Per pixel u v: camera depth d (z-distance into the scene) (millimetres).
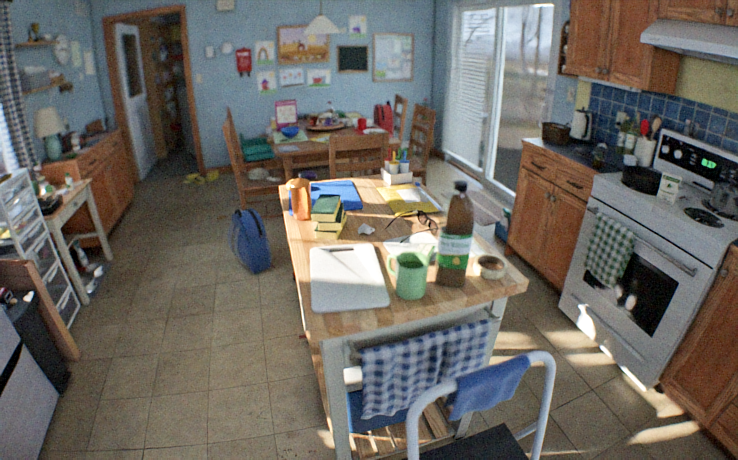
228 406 1502
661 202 1372
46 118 2064
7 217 1341
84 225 2470
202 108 3967
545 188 2150
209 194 3766
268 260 2497
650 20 1431
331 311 840
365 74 4377
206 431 1366
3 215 1327
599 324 1678
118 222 3161
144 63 4406
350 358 830
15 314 1162
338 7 3924
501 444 914
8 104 1716
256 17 3711
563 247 2060
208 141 4154
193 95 3857
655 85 1566
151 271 2457
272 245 2830
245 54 3822
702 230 1128
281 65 4038
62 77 2413
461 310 965
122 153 3254
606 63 1789
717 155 1388
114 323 1928
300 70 4129
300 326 2024
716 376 1078
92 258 2572
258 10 3683
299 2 3775
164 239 2888
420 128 3187
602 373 1603
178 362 1716
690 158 1552
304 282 947
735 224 1165
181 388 1565
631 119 1982
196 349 1813
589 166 1796
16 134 1818
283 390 1612
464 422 1273
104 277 2350
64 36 2512
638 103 1904
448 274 904
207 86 3879
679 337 1255
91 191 2510
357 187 1535
